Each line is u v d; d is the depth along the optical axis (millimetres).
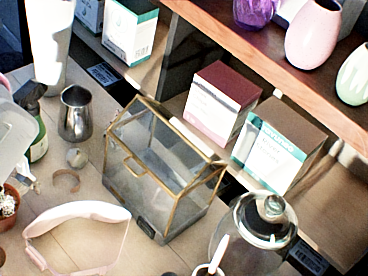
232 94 967
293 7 820
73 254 845
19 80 1135
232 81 997
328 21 691
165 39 1296
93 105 1127
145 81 1152
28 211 887
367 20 904
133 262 861
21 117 506
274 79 788
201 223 954
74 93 1020
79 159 968
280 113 933
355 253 916
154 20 1120
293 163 900
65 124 997
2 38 2390
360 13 909
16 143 508
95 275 826
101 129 1078
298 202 981
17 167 546
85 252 854
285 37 836
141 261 866
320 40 709
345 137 729
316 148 899
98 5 1161
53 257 832
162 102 1110
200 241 924
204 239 929
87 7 1203
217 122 1017
